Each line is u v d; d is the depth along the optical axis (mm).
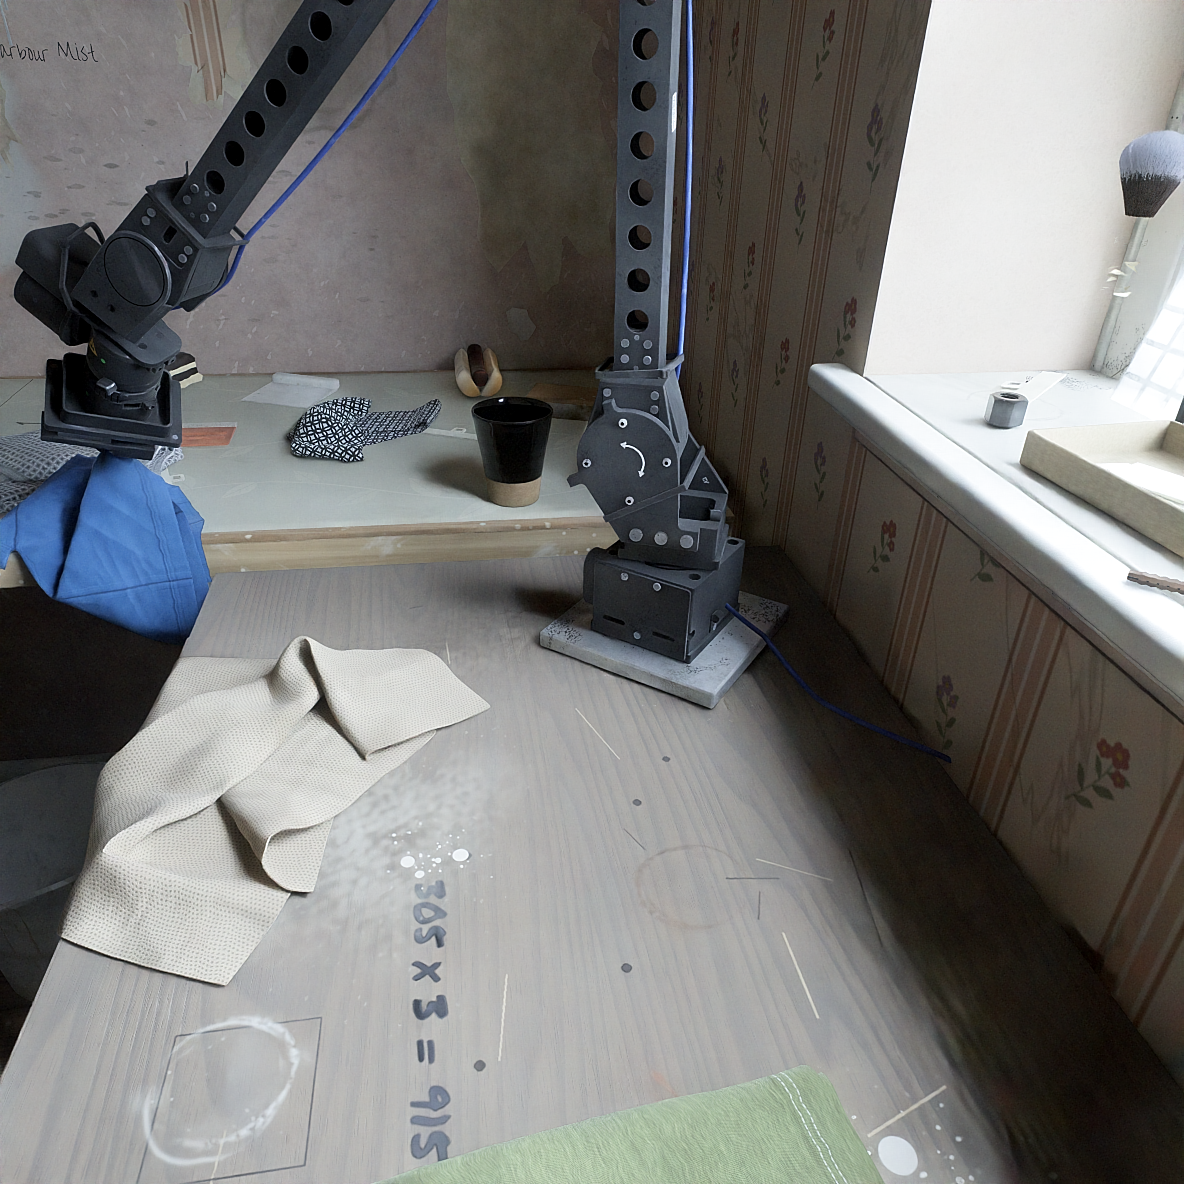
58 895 1228
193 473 1029
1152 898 452
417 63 1216
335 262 1321
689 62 594
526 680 700
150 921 493
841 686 704
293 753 612
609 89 1265
